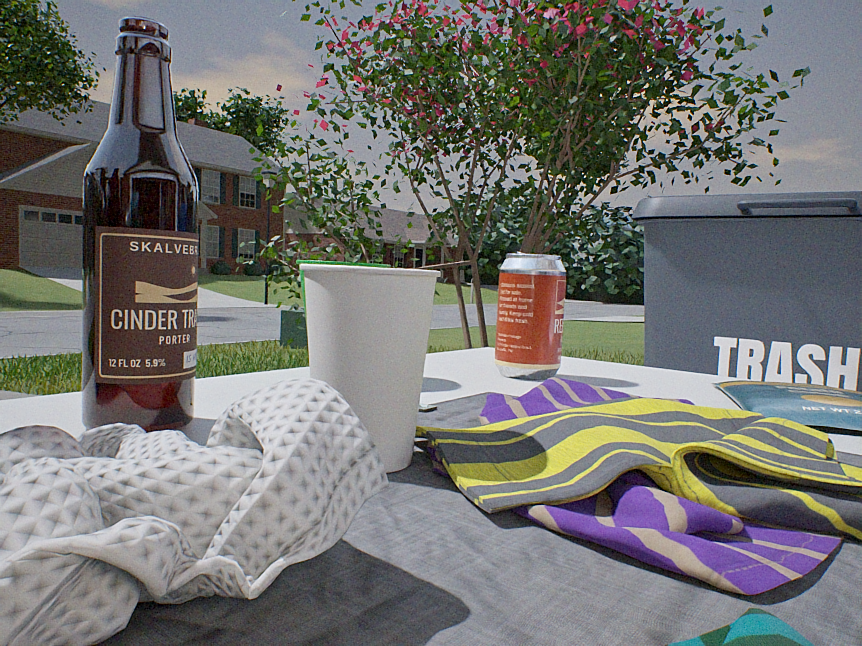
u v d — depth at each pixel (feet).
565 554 0.760
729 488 0.899
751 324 4.360
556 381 1.566
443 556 0.739
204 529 0.568
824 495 0.863
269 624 0.582
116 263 1.156
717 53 14.131
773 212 4.155
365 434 0.624
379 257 17.730
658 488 0.908
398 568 0.704
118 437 0.798
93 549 0.403
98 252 1.161
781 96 14.330
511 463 1.022
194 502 0.561
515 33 12.667
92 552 0.403
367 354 0.987
